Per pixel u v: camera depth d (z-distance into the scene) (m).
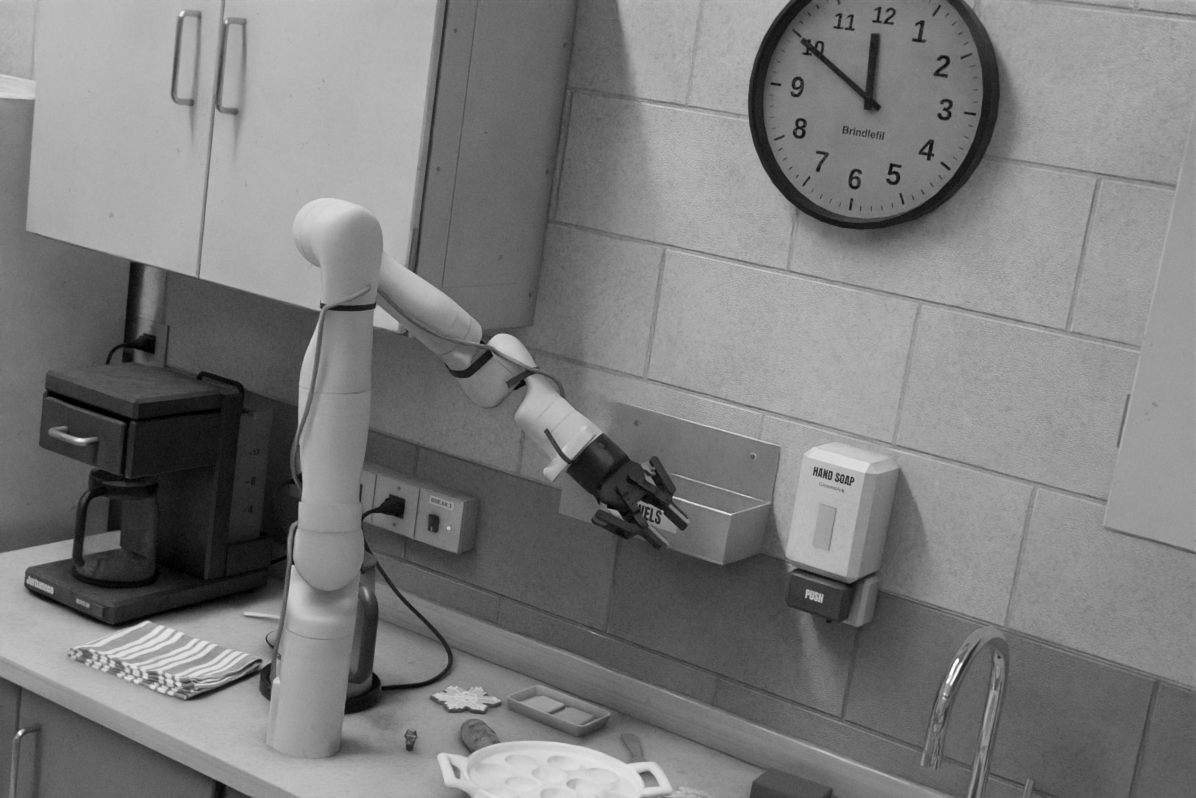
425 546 2.865
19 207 2.907
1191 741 2.193
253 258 2.571
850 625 2.443
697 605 2.581
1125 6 2.144
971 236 2.285
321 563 2.269
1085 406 2.224
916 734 2.404
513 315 2.642
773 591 2.507
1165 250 1.832
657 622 2.624
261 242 2.559
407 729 2.486
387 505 2.803
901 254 2.342
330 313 2.196
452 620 2.824
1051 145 2.213
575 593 2.704
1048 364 2.245
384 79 2.397
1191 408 1.834
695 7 2.479
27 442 3.040
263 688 2.527
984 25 2.246
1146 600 2.206
